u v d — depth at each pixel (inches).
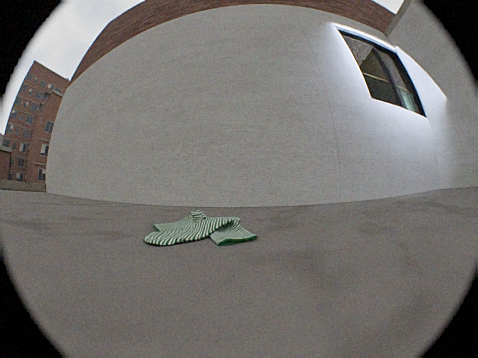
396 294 2.60
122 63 49.27
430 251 3.51
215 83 41.90
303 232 13.66
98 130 46.68
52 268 2.54
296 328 2.98
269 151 38.90
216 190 39.52
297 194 37.48
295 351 2.07
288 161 38.26
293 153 38.27
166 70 44.64
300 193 37.42
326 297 4.19
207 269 7.28
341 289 4.40
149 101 44.11
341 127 37.34
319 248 9.28
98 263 5.34
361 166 36.03
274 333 2.91
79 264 4.35
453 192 13.97
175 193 40.60
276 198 37.93
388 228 9.87
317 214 22.54
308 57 39.75
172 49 45.62
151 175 41.79
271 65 40.67
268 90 40.11
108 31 62.15
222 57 42.60
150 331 2.47
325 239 10.89
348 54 38.39
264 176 38.59
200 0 49.25
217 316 3.77
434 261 2.58
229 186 39.27
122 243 9.21
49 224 7.23
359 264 5.90
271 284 5.78
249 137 39.64
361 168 36.00
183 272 6.71
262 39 41.90
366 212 18.89
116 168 43.69
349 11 39.79
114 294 3.56
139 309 3.31
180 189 40.52
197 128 41.27
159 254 8.56
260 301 4.62
